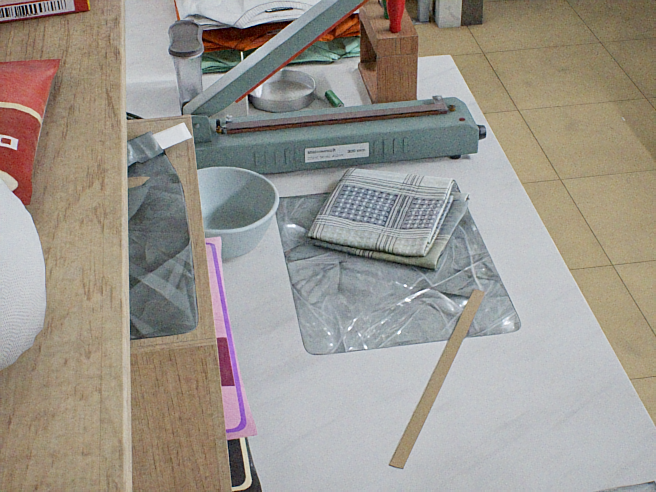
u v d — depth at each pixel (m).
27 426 0.465
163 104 1.794
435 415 1.207
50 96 0.702
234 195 1.508
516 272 1.411
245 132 1.592
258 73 1.533
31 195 0.588
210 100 1.545
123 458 0.449
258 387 1.249
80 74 0.726
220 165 1.578
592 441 1.170
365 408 1.218
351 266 1.429
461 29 3.886
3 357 0.472
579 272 2.740
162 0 2.283
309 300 1.374
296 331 1.327
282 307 1.364
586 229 2.888
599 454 1.155
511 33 3.850
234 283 1.406
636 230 2.879
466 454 1.160
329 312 1.354
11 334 0.468
